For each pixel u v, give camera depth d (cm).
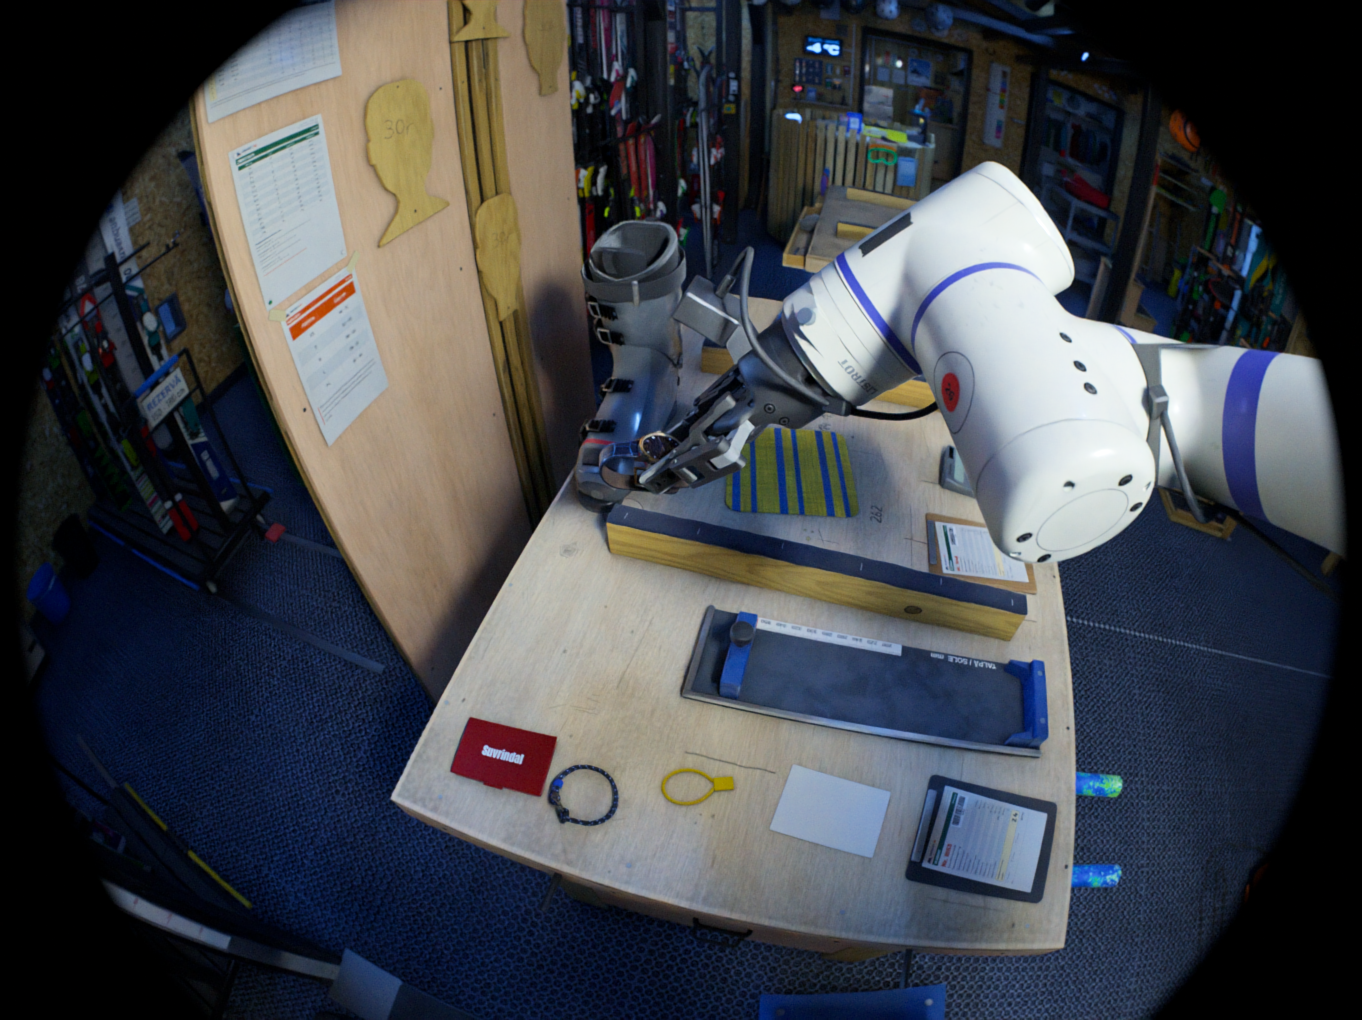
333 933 119.4
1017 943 47.9
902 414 41.4
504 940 125.3
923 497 95.0
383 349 106.4
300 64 54.4
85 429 165.4
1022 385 23.9
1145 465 21.2
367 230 89.9
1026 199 26.5
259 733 159.8
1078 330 24.7
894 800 61.9
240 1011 92.5
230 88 44.6
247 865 128.5
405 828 144.6
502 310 144.1
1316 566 199.8
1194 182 396.2
